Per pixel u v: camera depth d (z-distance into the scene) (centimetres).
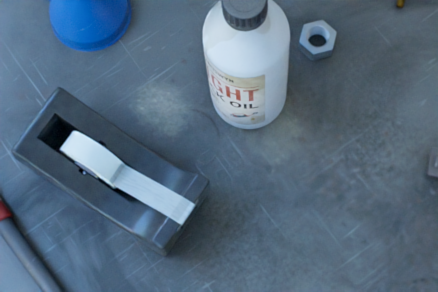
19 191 79.7
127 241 77.9
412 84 80.8
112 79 82.3
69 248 78.0
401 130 79.7
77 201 79.1
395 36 82.3
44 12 84.6
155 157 75.8
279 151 79.6
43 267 76.0
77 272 77.3
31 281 77.3
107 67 82.7
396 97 80.6
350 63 81.7
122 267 77.3
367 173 78.7
